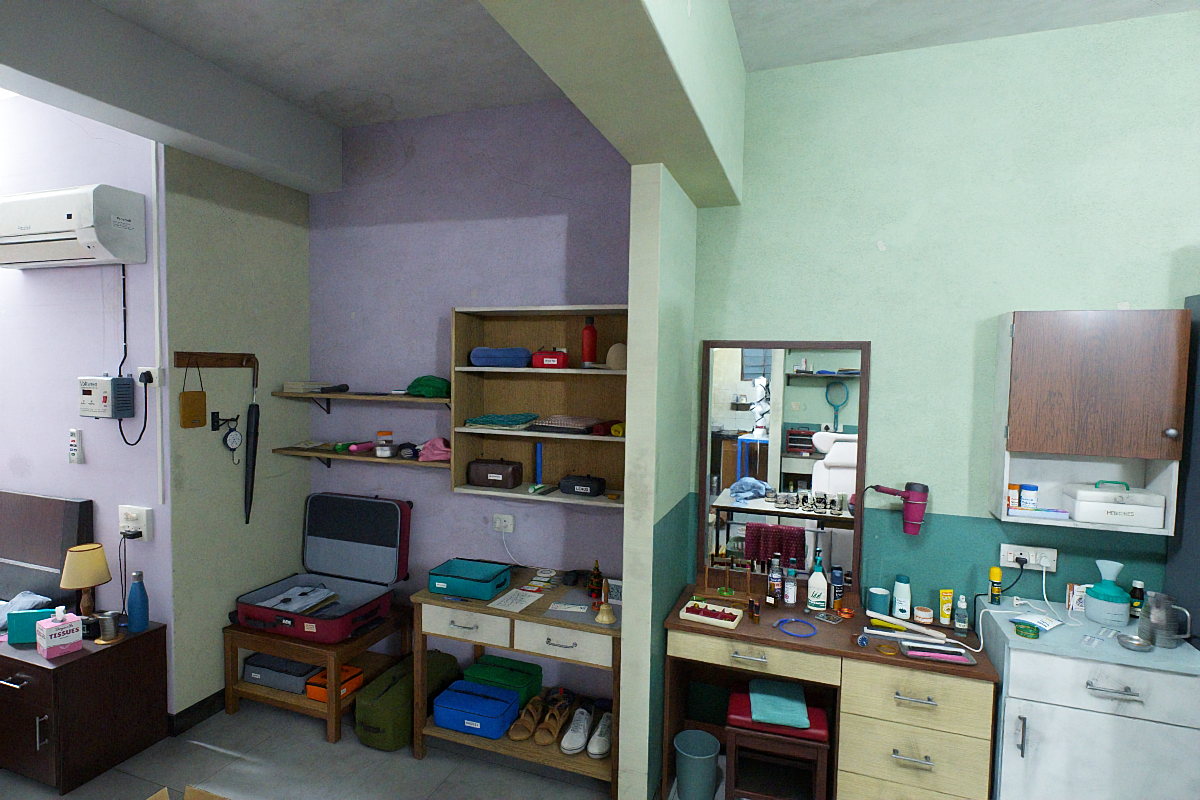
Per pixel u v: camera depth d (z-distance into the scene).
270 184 3.168
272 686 2.943
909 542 2.468
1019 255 2.299
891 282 2.448
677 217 2.347
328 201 3.361
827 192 2.512
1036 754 1.966
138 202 2.678
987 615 2.214
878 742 2.123
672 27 1.386
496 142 3.004
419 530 3.256
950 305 2.382
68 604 2.851
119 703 2.583
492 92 2.836
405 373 3.242
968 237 2.352
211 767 2.581
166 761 2.614
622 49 1.352
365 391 3.334
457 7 2.162
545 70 1.455
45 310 2.965
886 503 2.490
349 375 3.365
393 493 3.302
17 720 2.436
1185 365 1.989
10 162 3.004
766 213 2.596
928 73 2.372
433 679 2.887
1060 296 2.262
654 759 2.306
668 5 1.346
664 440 2.276
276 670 2.927
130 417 2.762
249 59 2.566
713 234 2.673
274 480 3.256
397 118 3.160
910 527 2.370
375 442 3.327
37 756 2.403
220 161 2.866
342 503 3.281
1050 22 2.187
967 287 2.360
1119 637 1.960
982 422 2.363
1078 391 2.088
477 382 3.020
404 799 2.413
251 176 3.062
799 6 2.119
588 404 2.895
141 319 2.745
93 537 2.895
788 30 2.270
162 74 2.411
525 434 2.722
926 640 2.201
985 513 2.374
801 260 2.557
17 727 2.438
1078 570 2.281
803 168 2.539
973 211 2.342
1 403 3.113
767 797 2.243
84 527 2.857
